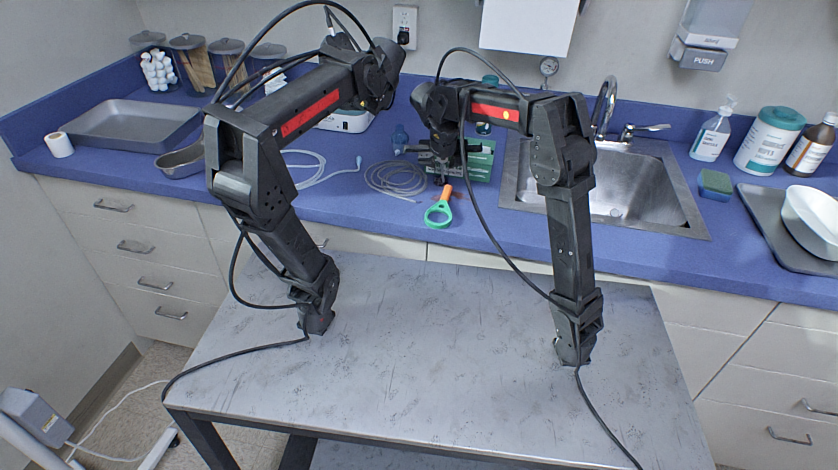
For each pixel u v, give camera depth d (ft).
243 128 1.577
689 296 3.061
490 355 2.552
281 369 2.433
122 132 3.938
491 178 3.572
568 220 2.107
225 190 1.714
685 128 4.093
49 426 2.934
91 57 4.139
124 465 4.478
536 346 2.611
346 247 3.494
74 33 3.928
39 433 2.877
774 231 3.169
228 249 3.839
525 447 2.152
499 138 4.095
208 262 4.027
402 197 3.300
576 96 2.017
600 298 2.321
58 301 4.217
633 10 3.631
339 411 2.260
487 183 3.514
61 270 4.198
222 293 4.307
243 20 4.417
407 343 2.596
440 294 2.898
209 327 2.628
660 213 3.697
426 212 3.134
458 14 3.952
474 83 2.484
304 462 4.133
